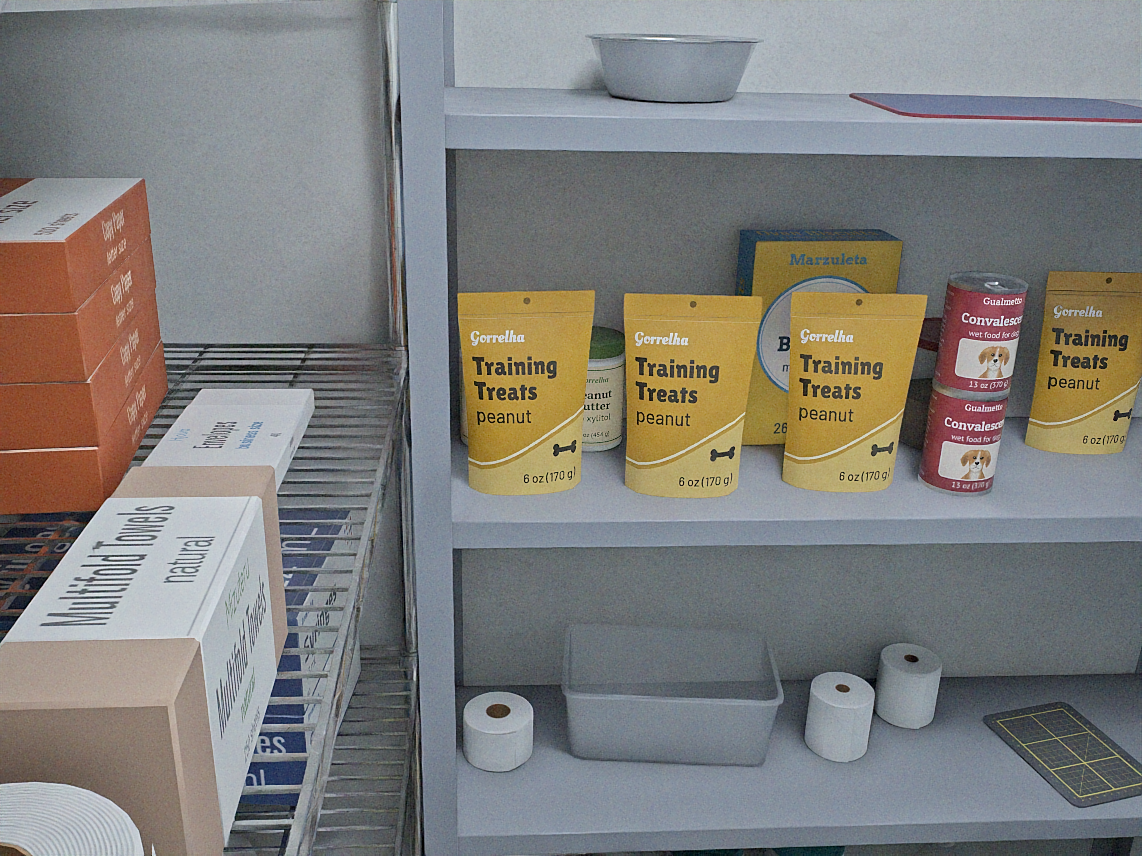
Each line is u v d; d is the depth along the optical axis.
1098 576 1.477
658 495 1.133
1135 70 1.235
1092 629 1.508
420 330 0.992
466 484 1.150
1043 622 1.499
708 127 0.946
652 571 1.430
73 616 0.486
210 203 1.222
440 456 1.039
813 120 0.950
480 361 1.088
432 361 1.004
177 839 0.455
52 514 1.243
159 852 0.457
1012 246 1.301
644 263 1.279
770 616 1.467
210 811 0.490
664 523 1.084
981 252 1.301
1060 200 1.284
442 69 0.912
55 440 0.821
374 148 1.212
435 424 1.026
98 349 0.840
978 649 1.508
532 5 1.169
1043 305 1.330
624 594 1.440
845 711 1.311
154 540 0.554
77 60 1.159
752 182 1.253
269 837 1.546
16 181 0.991
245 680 0.562
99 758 0.438
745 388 1.112
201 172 1.209
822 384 1.123
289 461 0.931
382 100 1.151
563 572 1.422
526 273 1.274
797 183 1.257
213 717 0.495
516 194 1.240
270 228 1.236
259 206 1.227
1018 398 1.374
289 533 1.213
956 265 1.305
